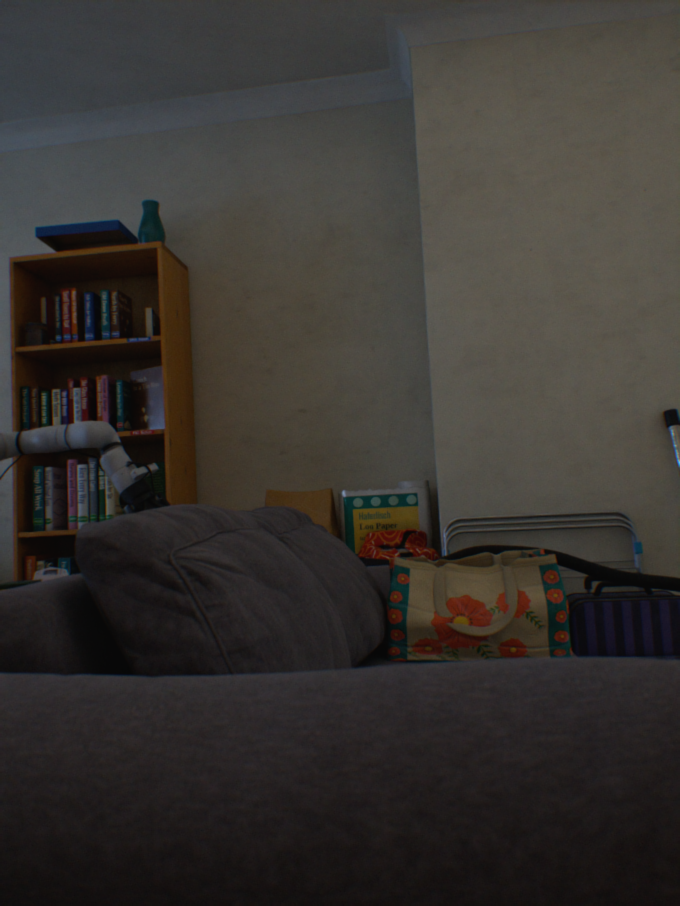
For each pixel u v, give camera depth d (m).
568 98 2.517
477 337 2.492
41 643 0.885
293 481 2.869
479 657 1.663
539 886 0.577
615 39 2.511
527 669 0.686
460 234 2.532
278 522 1.647
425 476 2.794
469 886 0.583
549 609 1.638
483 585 1.725
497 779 0.601
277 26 2.592
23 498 2.751
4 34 2.544
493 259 2.507
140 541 0.924
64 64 2.737
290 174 2.981
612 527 2.375
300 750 0.640
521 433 2.442
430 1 2.502
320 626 1.060
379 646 1.880
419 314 2.853
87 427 1.885
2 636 0.887
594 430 2.409
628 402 2.401
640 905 0.568
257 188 2.997
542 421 2.436
